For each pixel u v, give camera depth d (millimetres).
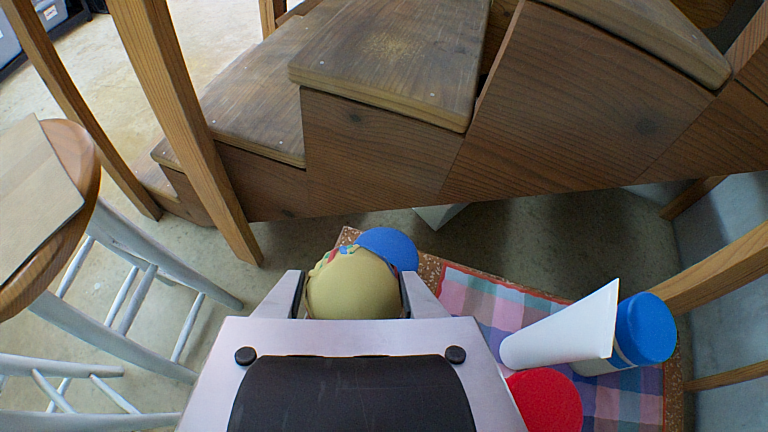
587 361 243
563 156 390
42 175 295
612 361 218
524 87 335
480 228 1236
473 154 439
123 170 826
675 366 275
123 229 435
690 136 294
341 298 142
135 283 919
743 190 981
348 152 516
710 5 428
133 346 477
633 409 246
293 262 1057
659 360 186
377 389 51
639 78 275
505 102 359
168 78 414
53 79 514
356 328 92
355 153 513
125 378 751
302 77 420
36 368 421
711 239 1114
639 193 1480
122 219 432
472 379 76
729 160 290
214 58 1637
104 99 1368
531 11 268
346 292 143
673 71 252
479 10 600
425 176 506
